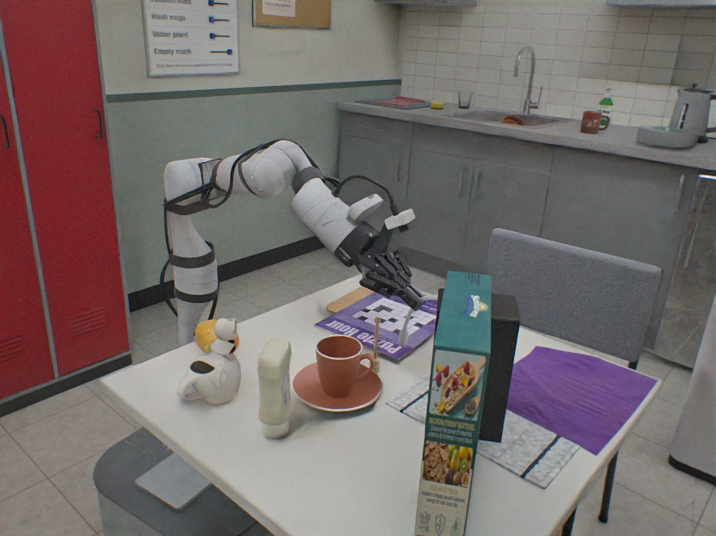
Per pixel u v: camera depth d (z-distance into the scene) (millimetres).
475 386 588
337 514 767
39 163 1927
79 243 2101
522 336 1238
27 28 1798
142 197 2739
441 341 590
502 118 3332
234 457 858
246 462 850
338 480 824
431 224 3272
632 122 2997
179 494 1365
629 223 2570
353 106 3382
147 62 2567
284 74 3172
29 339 2060
